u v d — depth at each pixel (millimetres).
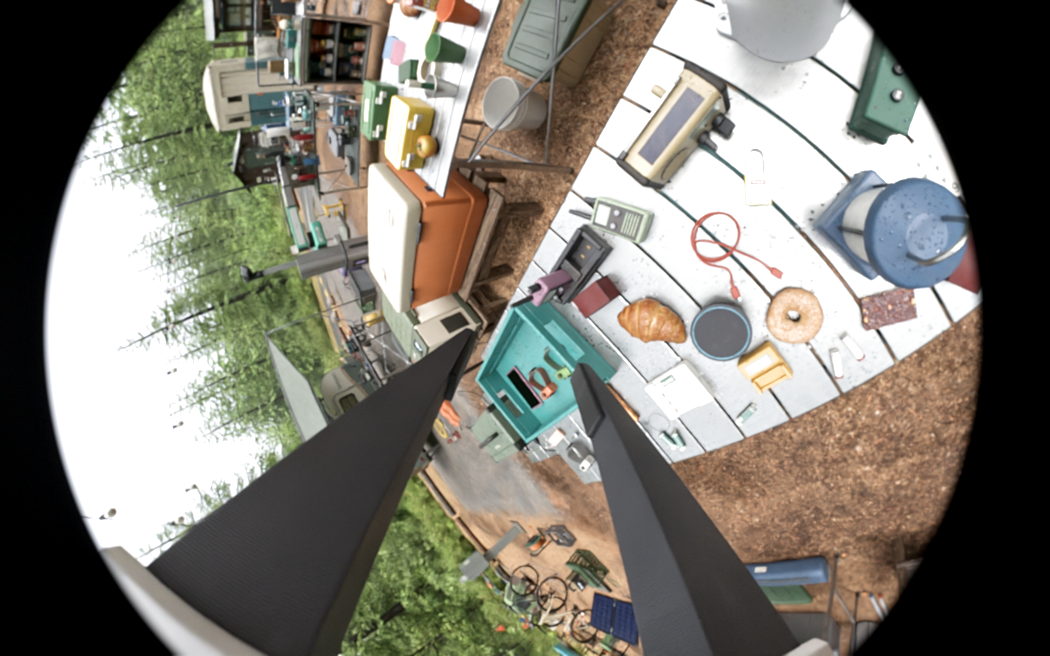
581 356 580
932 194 65
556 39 550
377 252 1202
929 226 73
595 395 75
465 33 450
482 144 720
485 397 1692
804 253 259
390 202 905
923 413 374
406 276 1117
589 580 2312
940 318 125
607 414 66
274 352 3162
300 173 2315
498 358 853
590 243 474
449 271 1315
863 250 147
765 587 1012
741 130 255
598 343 598
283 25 982
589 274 530
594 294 499
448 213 995
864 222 125
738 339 338
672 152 278
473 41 449
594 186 457
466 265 1379
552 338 583
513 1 869
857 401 584
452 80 544
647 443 57
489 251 1361
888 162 131
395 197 863
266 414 22853
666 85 293
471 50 465
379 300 4307
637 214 394
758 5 116
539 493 2786
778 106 205
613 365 590
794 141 212
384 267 1194
